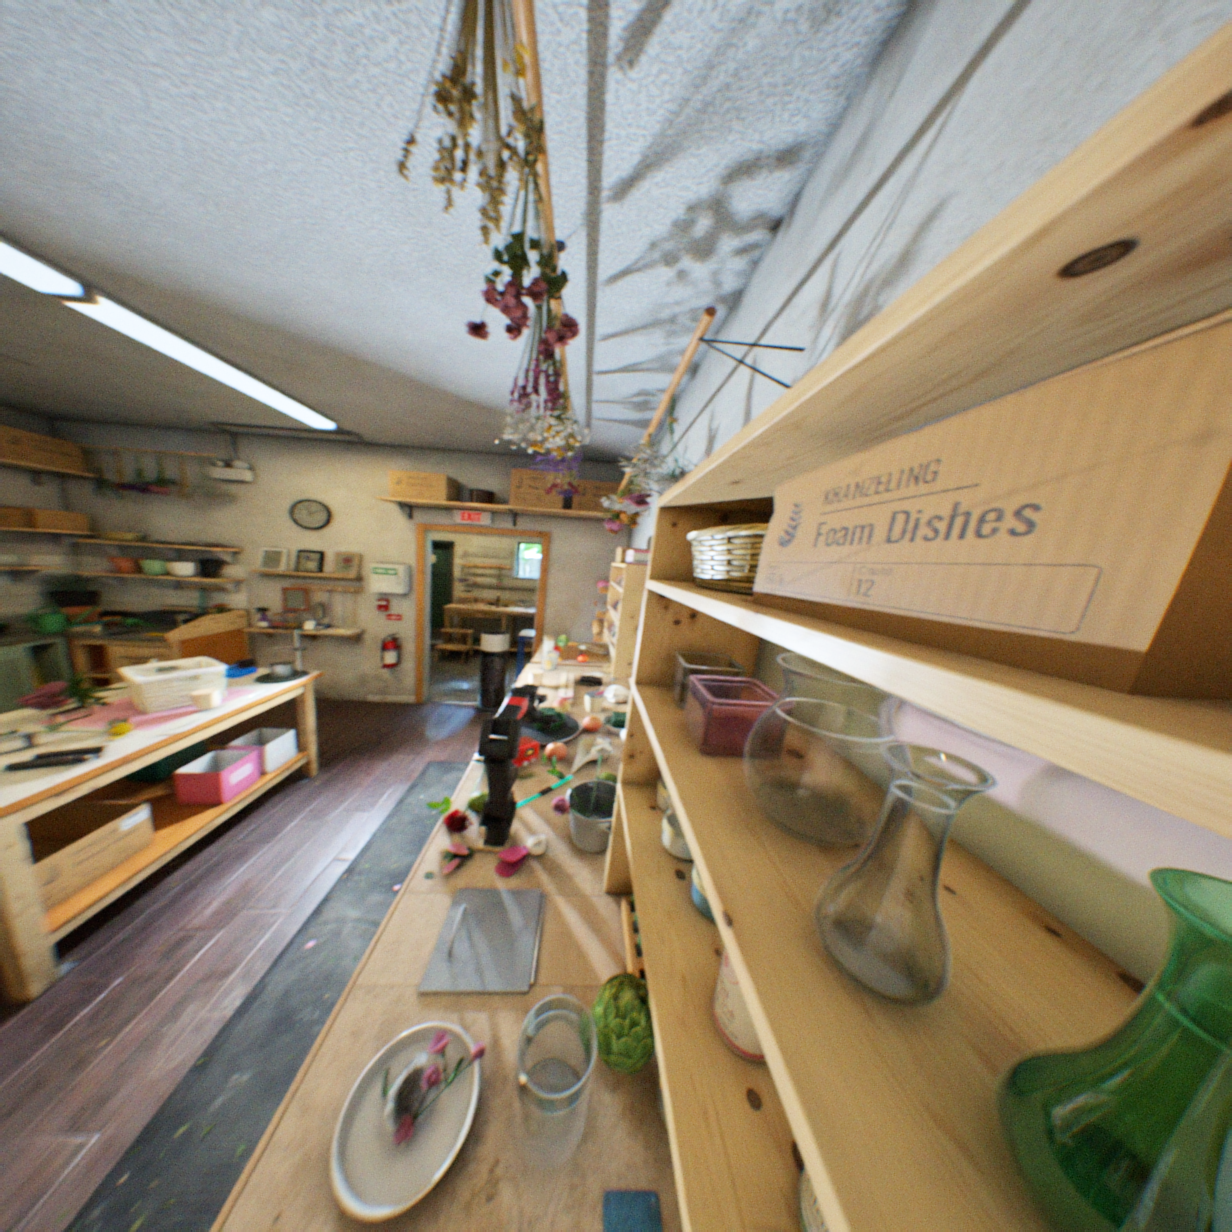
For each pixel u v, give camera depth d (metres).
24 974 1.061
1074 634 0.110
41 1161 0.812
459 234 0.940
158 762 1.789
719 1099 0.311
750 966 0.214
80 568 2.998
